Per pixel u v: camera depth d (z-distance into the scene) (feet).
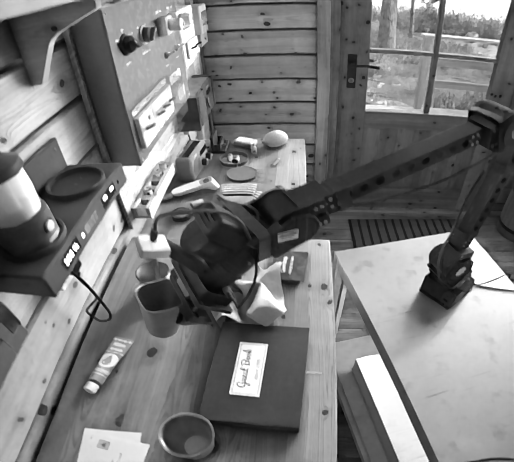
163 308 2.032
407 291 3.131
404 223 7.397
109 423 2.035
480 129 1.770
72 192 2.074
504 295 2.990
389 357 2.654
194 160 4.250
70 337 2.493
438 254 2.694
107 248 3.054
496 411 2.198
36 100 2.008
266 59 5.619
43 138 2.127
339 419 4.485
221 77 5.910
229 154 4.683
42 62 1.825
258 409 2.017
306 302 2.716
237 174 4.374
